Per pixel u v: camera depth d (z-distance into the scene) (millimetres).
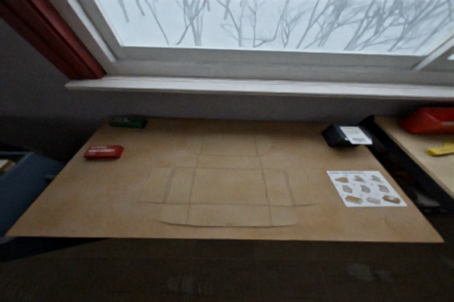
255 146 557
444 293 878
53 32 353
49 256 947
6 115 676
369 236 368
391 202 428
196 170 480
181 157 514
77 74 456
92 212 389
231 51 462
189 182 451
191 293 851
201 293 852
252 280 895
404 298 860
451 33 414
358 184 464
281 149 554
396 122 595
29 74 470
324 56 472
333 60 483
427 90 485
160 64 472
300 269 935
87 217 381
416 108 586
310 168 500
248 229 372
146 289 857
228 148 547
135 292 848
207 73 500
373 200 430
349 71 484
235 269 927
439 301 855
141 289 857
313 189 449
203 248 996
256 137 590
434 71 480
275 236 363
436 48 444
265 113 631
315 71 486
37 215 381
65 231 359
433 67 472
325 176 481
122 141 560
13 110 641
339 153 548
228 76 509
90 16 385
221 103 578
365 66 497
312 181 467
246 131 612
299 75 501
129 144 551
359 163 519
